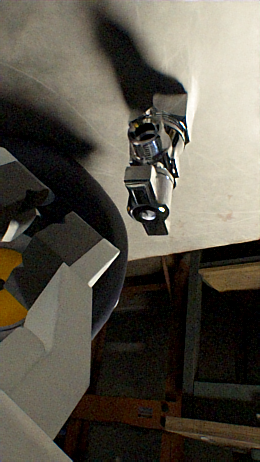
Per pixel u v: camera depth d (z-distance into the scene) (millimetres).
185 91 163
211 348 2327
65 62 160
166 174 145
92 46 151
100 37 148
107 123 185
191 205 234
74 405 53
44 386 52
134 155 146
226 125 175
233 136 180
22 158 204
